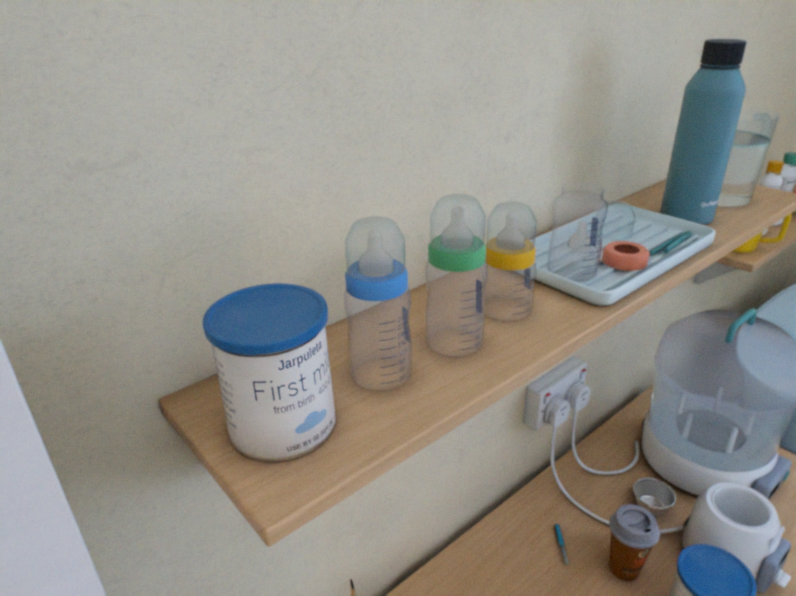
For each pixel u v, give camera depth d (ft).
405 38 2.120
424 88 2.259
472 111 2.471
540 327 2.307
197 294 1.948
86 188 1.615
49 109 1.494
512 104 2.617
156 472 2.093
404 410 1.898
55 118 1.509
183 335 1.968
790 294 5.692
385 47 2.079
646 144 3.513
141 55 1.586
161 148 1.706
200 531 2.326
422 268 2.619
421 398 1.948
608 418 4.671
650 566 3.375
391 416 1.874
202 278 1.939
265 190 1.973
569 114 2.915
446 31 2.230
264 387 1.584
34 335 1.664
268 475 1.669
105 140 1.603
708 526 3.195
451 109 2.389
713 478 3.650
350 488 1.663
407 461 3.079
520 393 3.602
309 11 1.849
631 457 4.120
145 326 1.870
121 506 2.050
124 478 2.018
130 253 1.756
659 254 2.818
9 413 1.134
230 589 2.556
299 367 1.595
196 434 1.826
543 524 3.649
